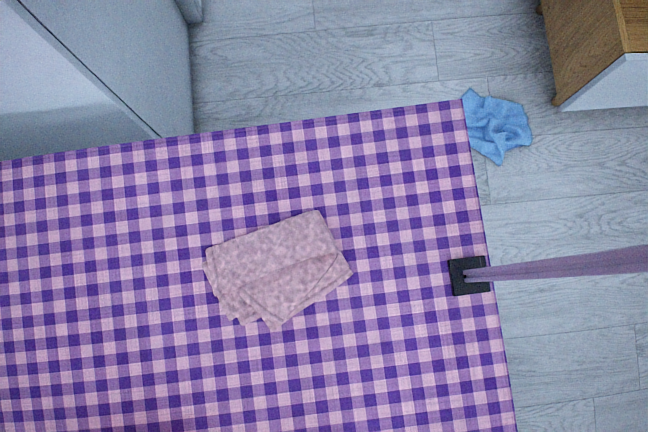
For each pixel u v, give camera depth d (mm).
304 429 930
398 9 1765
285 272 938
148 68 1271
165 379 941
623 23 1223
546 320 1646
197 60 1748
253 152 988
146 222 974
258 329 951
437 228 970
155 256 966
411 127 992
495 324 950
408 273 961
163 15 1453
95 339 950
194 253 967
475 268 949
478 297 955
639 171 1699
